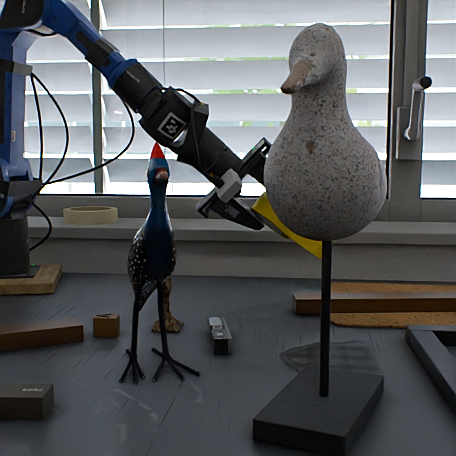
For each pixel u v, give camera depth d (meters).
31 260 1.228
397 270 1.154
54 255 1.222
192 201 1.354
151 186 0.603
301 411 0.515
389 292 0.899
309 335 0.777
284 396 0.546
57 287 1.032
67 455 0.479
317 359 0.688
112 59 0.953
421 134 1.260
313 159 0.471
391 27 1.294
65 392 0.600
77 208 1.293
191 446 0.493
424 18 1.260
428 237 1.127
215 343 0.703
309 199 0.475
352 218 0.485
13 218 1.010
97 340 0.757
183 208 1.358
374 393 0.559
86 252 1.214
